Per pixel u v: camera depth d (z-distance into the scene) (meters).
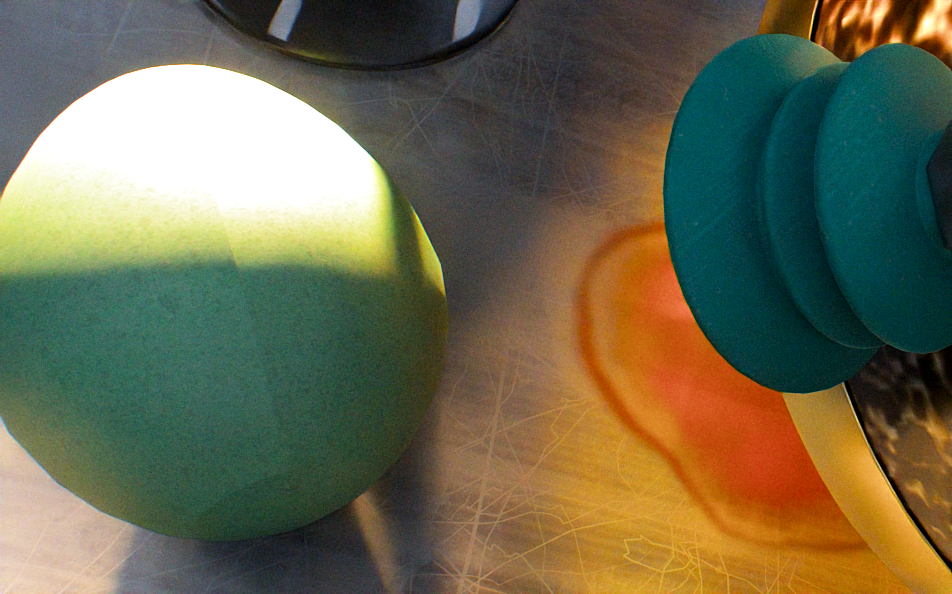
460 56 0.231
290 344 0.140
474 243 0.214
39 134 0.190
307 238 0.145
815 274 0.083
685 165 0.083
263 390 0.138
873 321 0.081
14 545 0.163
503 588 0.189
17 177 0.146
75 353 0.132
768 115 0.088
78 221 0.136
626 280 0.225
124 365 0.132
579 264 0.222
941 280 0.086
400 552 0.185
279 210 0.144
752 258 0.085
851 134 0.080
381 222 0.156
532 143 0.230
